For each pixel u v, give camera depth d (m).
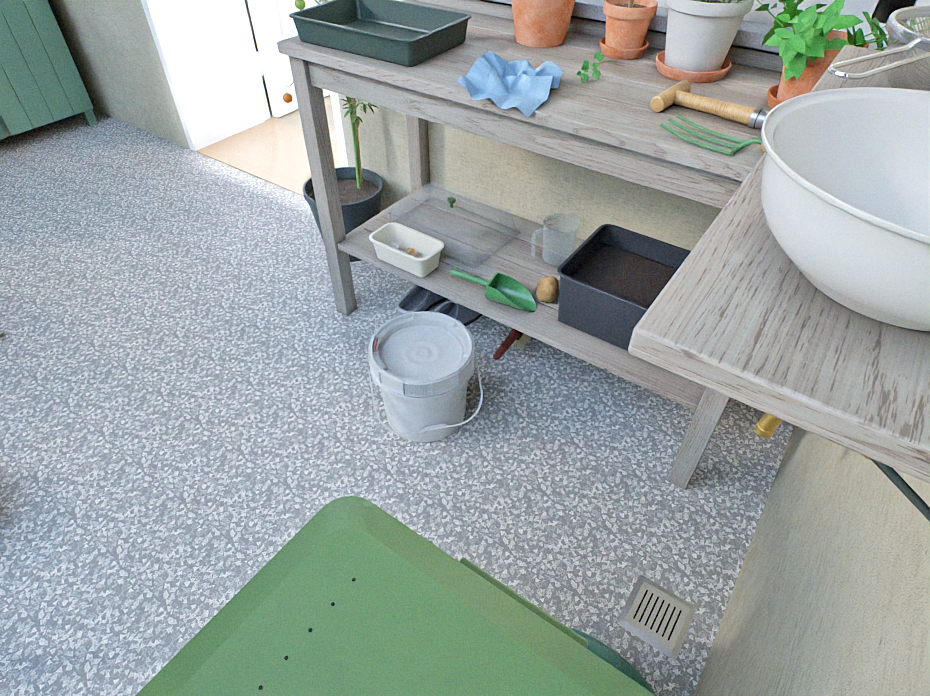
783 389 0.281
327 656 0.465
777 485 1.316
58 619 1.172
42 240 2.160
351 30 1.198
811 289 0.336
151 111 2.722
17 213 2.297
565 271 1.363
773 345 0.302
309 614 0.488
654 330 0.310
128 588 1.218
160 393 1.613
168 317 1.846
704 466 1.444
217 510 1.351
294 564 0.522
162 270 2.027
